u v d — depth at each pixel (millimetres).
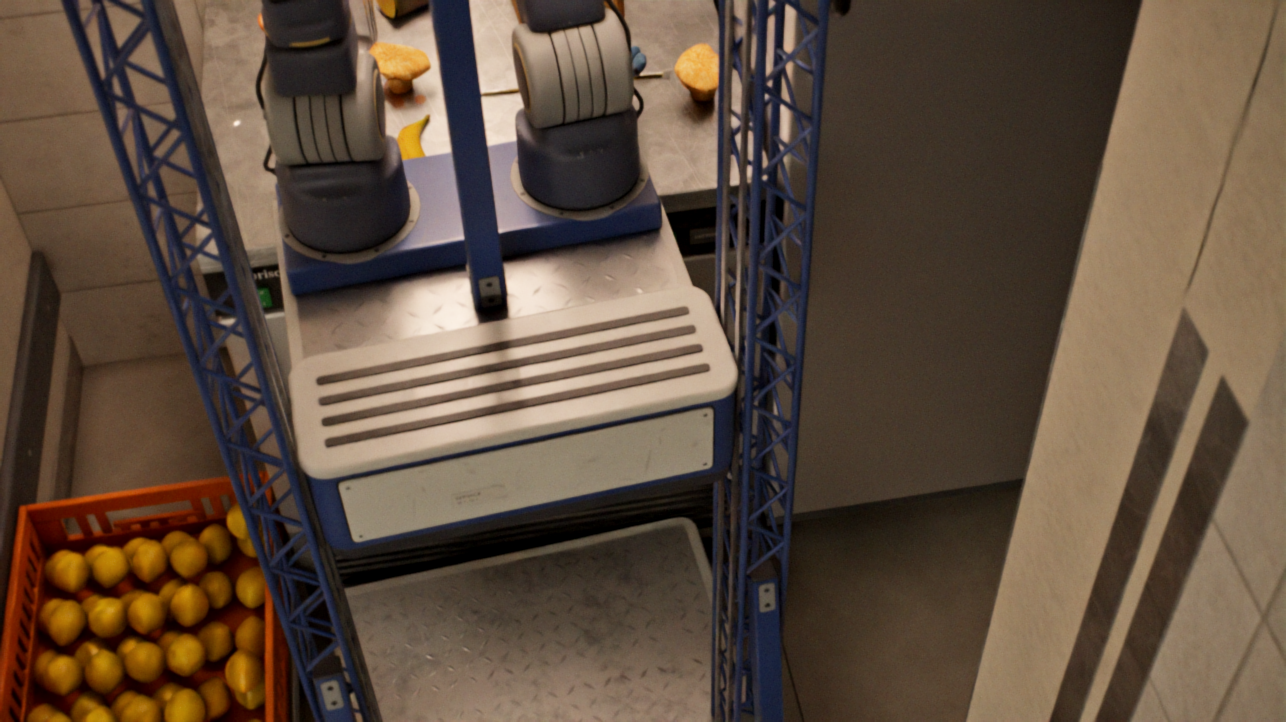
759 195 1410
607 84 1690
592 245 1812
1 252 2649
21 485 2506
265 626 2310
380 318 1736
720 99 1467
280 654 2363
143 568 2423
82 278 2896
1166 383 1082
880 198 2106
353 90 1633
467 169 1592
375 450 1531
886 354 2341
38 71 2564
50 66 2561
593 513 2528
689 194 2034
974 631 2617
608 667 2370
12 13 2479
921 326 2310
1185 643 1115
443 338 1633
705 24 2277
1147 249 1086
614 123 1741
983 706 1649
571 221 1786
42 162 2694
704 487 2531
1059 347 1281
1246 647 1020
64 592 2501
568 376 1591
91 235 2827
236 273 1358
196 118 1243
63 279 2889
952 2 1890
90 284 2910
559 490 1627
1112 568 1229
